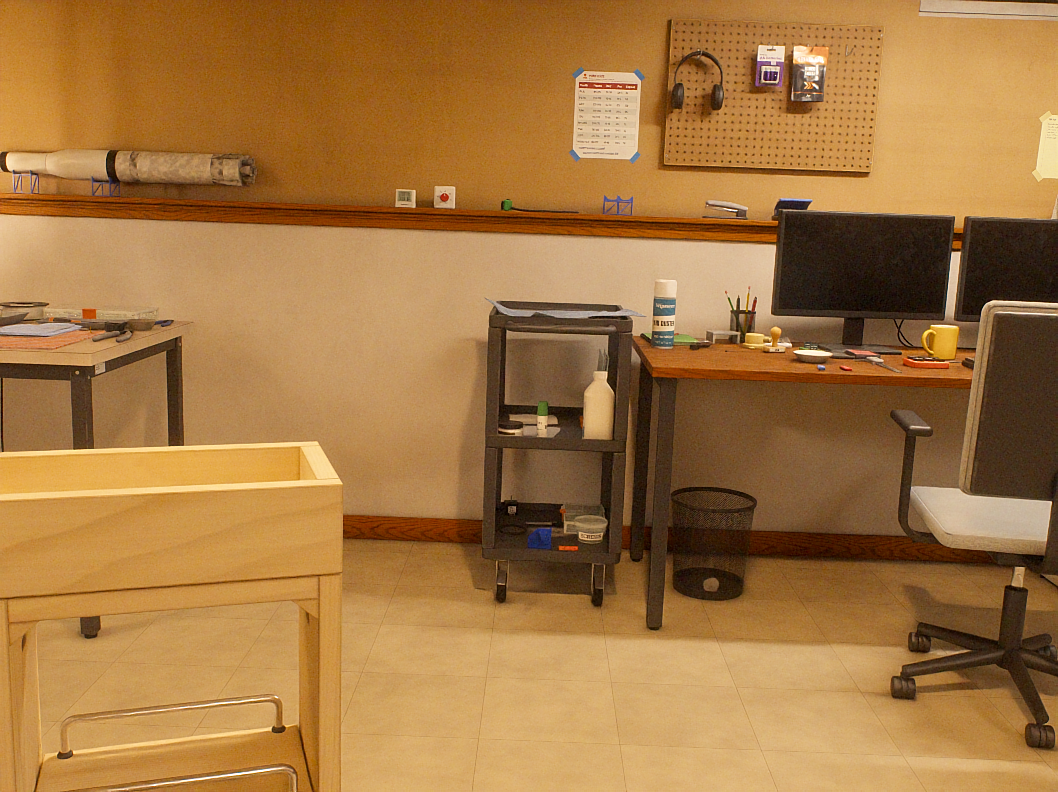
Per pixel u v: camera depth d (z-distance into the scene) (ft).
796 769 7.179
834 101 11.347
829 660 8.989
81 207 11.193
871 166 11.444
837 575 11.167
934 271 10.505
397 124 11.516
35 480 2.805
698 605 10.155
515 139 11.525
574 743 7.422
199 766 2.942
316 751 2.784
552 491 11.704
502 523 10.943
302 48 11.391
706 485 11.666
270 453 2.991
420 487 11.718
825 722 7.870
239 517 2.554
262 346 11.467
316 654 2.737
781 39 11.228
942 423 11.507
